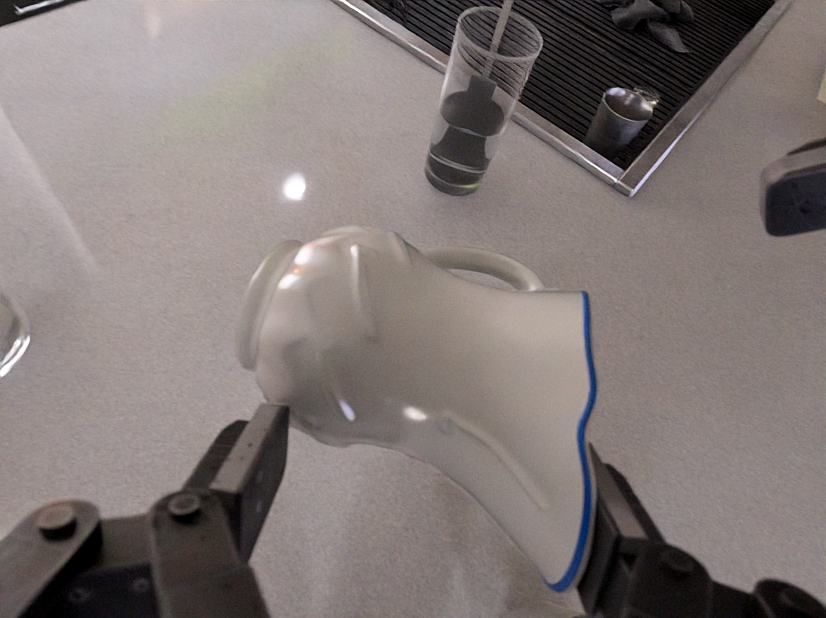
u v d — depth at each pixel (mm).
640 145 663
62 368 341
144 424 332
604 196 526
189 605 63
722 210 549
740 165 598
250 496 99
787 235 127
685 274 489
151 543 78
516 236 476
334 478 335
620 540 95
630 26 812
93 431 324
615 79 736
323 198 459
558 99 685
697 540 356
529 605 302
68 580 74
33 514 80
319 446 344
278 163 471
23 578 69
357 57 576
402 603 305
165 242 406
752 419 416
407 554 319
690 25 870
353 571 309
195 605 63
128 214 414
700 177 572
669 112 717
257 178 457
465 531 332
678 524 359
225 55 539
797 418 424
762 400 428
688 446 393
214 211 430
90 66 495
